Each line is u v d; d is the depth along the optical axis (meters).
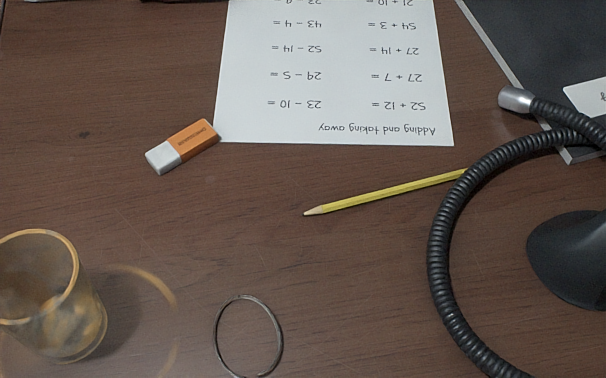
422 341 0.454
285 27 0.634
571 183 0.535
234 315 0.462
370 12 0.650
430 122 0.568
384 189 0.520
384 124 0.566
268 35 0.627
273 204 0.517
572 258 0.458
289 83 0.591
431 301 0.471
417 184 0.523
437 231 0.488
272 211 0.513
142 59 0.606
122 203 0.514
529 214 0.517
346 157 0.545
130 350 0.446
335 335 0.455
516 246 0.499
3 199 0.514
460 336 0.439
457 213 0.516
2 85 0.584
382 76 0.599
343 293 0.474
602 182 0.536
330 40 0.625
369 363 0.444
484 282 0.481
